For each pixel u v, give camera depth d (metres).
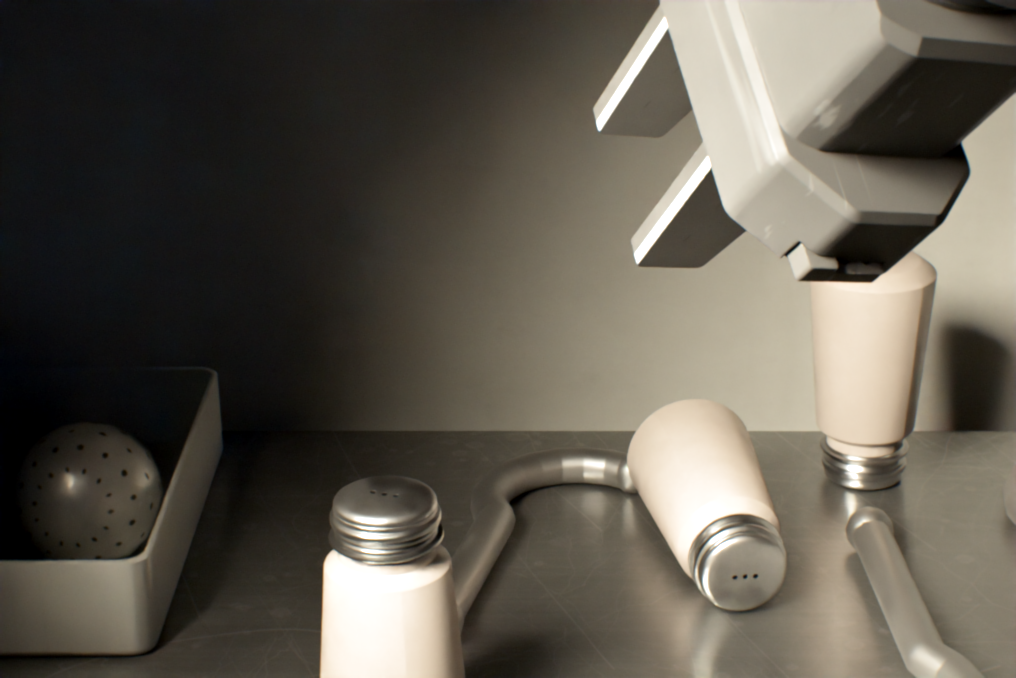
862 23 0.438
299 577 0.921
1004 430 1.111
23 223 1.089
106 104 1.063
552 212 1.075
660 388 1.110
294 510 0.981
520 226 1.079
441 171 1.069
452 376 1.112
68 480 0.888
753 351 1.099
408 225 1.081
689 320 1.094
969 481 0.996
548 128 1.058
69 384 1.028
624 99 0.545
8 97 1.064
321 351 1.110
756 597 0.878
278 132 1.065
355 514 0.736
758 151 0.466
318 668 0.850
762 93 0.466
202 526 0.968
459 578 0.881
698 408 0.945
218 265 1.094
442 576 0.749
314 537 0.956
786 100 0.461
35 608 0.850
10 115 1.067
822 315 0.958
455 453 1.035
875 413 0.964
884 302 0.939
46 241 1.092
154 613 0.858
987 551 0.931
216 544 0.951
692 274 1.085
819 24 0.451
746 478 0.902
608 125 0.556
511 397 1.115
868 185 0.466
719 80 0.479
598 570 0.922
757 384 1.106
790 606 0.890
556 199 1.072
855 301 0.942
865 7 0.437
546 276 1.088
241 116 1.063
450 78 1.051
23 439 1.001
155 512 0.913
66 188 1.081
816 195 0.461
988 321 1.088
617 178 1.067
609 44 1.041
